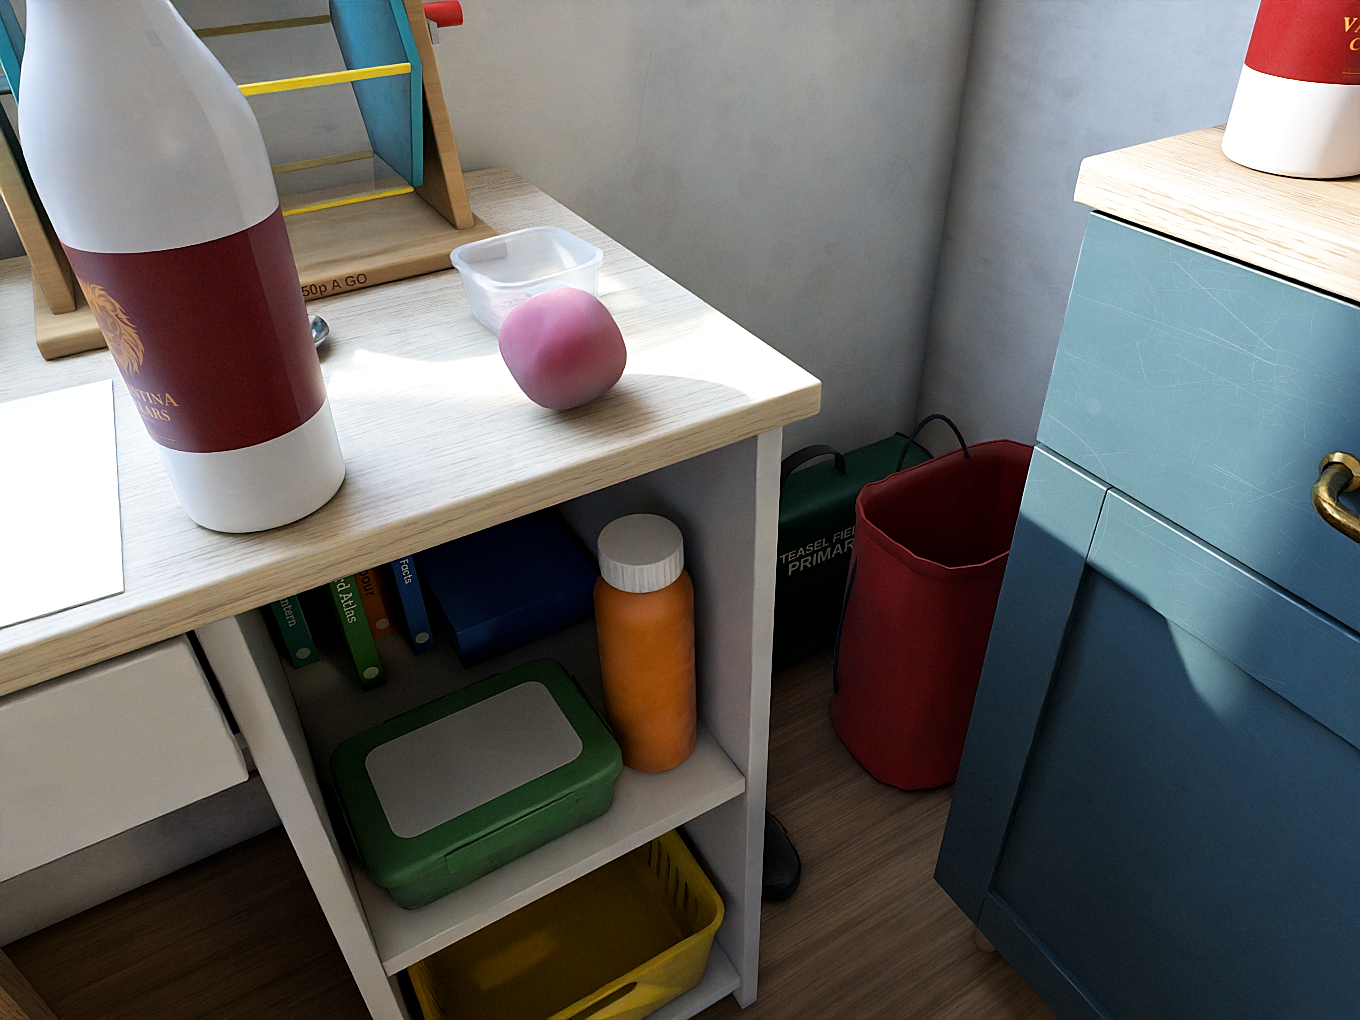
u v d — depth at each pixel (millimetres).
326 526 433
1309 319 452
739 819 785
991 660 747
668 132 955
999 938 867
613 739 697
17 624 385
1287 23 461
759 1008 961
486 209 770
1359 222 439
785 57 979
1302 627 507
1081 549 626
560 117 891
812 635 1323
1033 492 648
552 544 909
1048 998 829
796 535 1179
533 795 659
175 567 412
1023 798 781
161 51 328
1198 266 492
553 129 893
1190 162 515
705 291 1080
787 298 1148
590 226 733
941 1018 949
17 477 469
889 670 1076
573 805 668
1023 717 735
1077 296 564
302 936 1034
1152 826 662
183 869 1103
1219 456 517
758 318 1141
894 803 1153
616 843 697
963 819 855
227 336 373
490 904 661
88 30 316
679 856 913
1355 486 455
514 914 981
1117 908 723
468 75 830
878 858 1093
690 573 706
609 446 481
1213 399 509
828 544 1218
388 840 632
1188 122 899
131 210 335
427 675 837
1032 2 1004
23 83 327
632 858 1029
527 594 852
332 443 441
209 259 355
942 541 1204
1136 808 670
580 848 694
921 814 1139
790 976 986
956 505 1179
